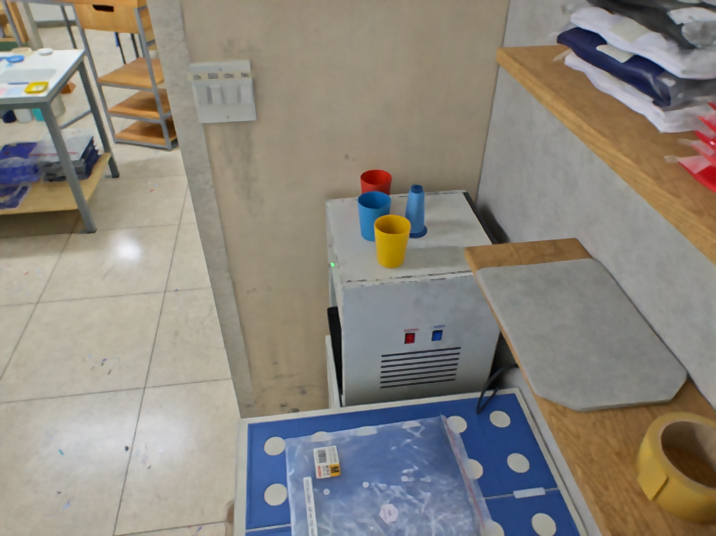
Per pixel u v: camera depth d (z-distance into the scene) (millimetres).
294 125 1189
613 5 530
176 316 2480
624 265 784
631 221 759
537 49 676
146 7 3282
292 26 1059
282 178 1268
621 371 666
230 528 1714
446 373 1229
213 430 1999
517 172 1123
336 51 1101
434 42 1117
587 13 577
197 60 1075
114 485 1828
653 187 412
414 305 1076
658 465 525
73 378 2194
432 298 1071
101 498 1792
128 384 2169
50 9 6190
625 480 561
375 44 1103
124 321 2455
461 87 1186
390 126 1222
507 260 856
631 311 751
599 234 841
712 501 498
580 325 729
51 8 6185
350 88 1154
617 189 785
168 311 2507
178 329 2414
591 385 649
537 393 646
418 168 1301
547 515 977
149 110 3737
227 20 1036
